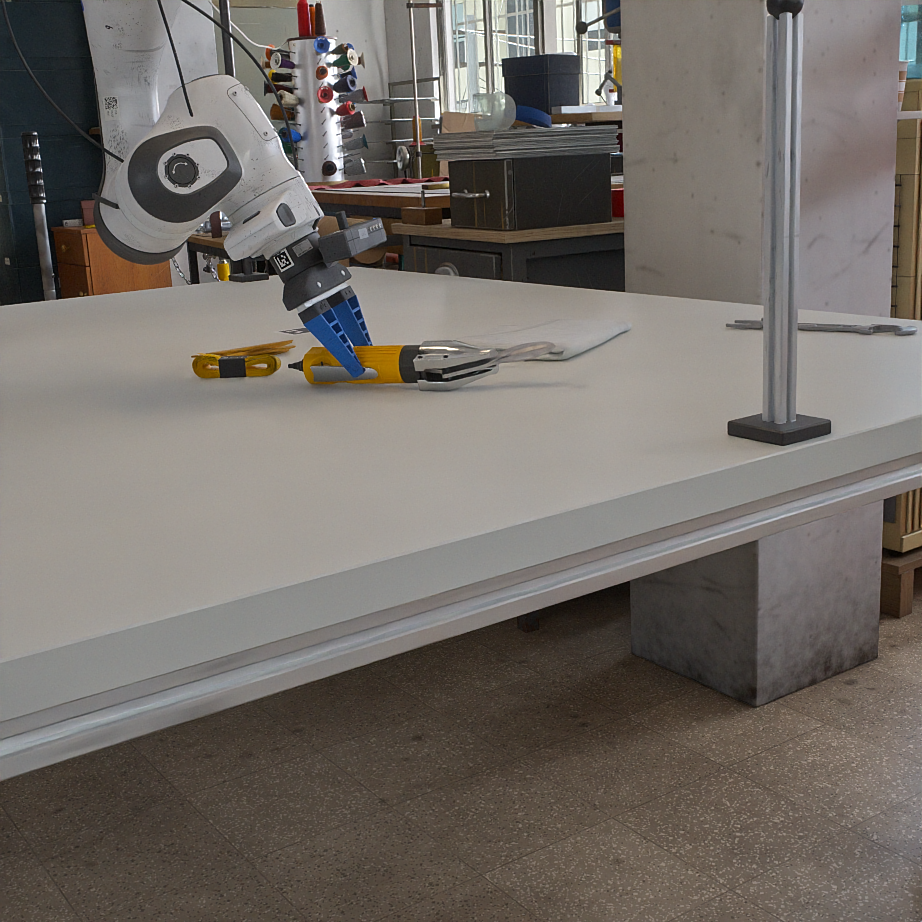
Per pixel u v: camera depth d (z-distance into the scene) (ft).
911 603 8.854
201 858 6.242
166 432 3.798
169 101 4.129
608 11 9.441
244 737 7.510
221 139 4.055
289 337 5.596
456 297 6.731
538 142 8.198
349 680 8.238
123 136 4.316
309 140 19.556
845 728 7.249
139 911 5.829
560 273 8.530
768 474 3.199
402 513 2.844
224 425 3.855
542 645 8.649
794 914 5.566
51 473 3.368
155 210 3.970
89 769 7.211
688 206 7.244
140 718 2.325
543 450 3.351
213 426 3.849
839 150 7.080
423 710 7.749
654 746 7.150
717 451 3.251
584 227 8.383
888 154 7.324
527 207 8.200
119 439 3.735
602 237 8.538
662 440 3.395
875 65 7.123
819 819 6.315
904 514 8.733
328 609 2.487
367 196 11.136
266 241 4.045
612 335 5.071
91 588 2.449
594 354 4.775
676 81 7.143
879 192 7.339
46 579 2.515
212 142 4.025
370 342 4.457
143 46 4.242
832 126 7.012
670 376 4.274
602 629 8.876
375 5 35.132
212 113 4.089
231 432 3.754
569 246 8.426
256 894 5.917
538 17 30.121
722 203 7.025
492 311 6.112
